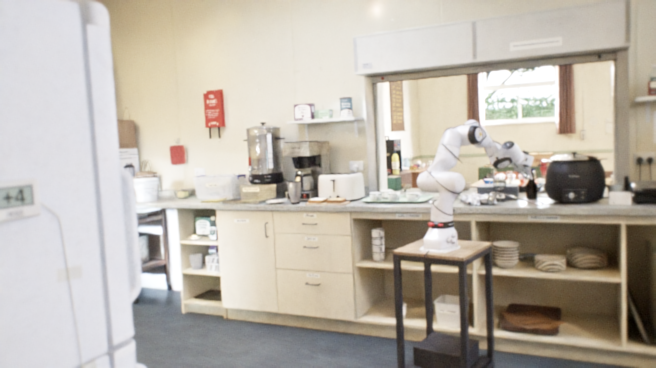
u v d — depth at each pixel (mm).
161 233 5132
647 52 3306
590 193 3092
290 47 4358
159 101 4994
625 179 3207
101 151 790
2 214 639
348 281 3659
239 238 4014
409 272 4085
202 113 4795
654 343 3026
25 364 679
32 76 693
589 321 3415
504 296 3798
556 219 3077
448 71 3783
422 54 3661
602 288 3523
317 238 3731
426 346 2813
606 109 7940
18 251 673
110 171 805
